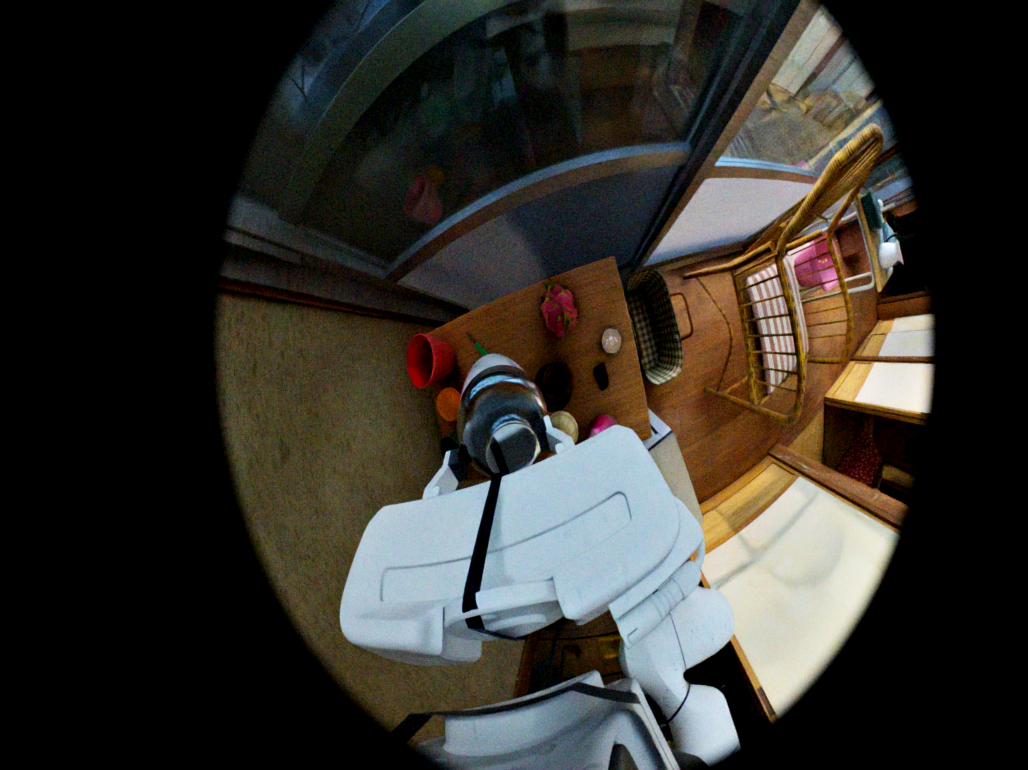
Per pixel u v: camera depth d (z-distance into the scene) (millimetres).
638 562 54
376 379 309
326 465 145
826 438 756
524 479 95
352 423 223
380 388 316
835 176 141
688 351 904
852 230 592
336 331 217
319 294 171
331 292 199
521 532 71
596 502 80
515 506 82
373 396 292
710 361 892
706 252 874
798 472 560
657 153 288
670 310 735
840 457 707
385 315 355
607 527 71
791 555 298
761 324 504
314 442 133
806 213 224
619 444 107
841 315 777
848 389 600
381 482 252
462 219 307
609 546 62
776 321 489
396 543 55
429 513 74
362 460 224
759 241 429
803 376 292
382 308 339
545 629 877
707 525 714
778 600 215
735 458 853
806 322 830
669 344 805
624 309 419
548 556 63
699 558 55
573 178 316
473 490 90
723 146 227
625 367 415
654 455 510
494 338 437
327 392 180
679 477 500
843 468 654
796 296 484
